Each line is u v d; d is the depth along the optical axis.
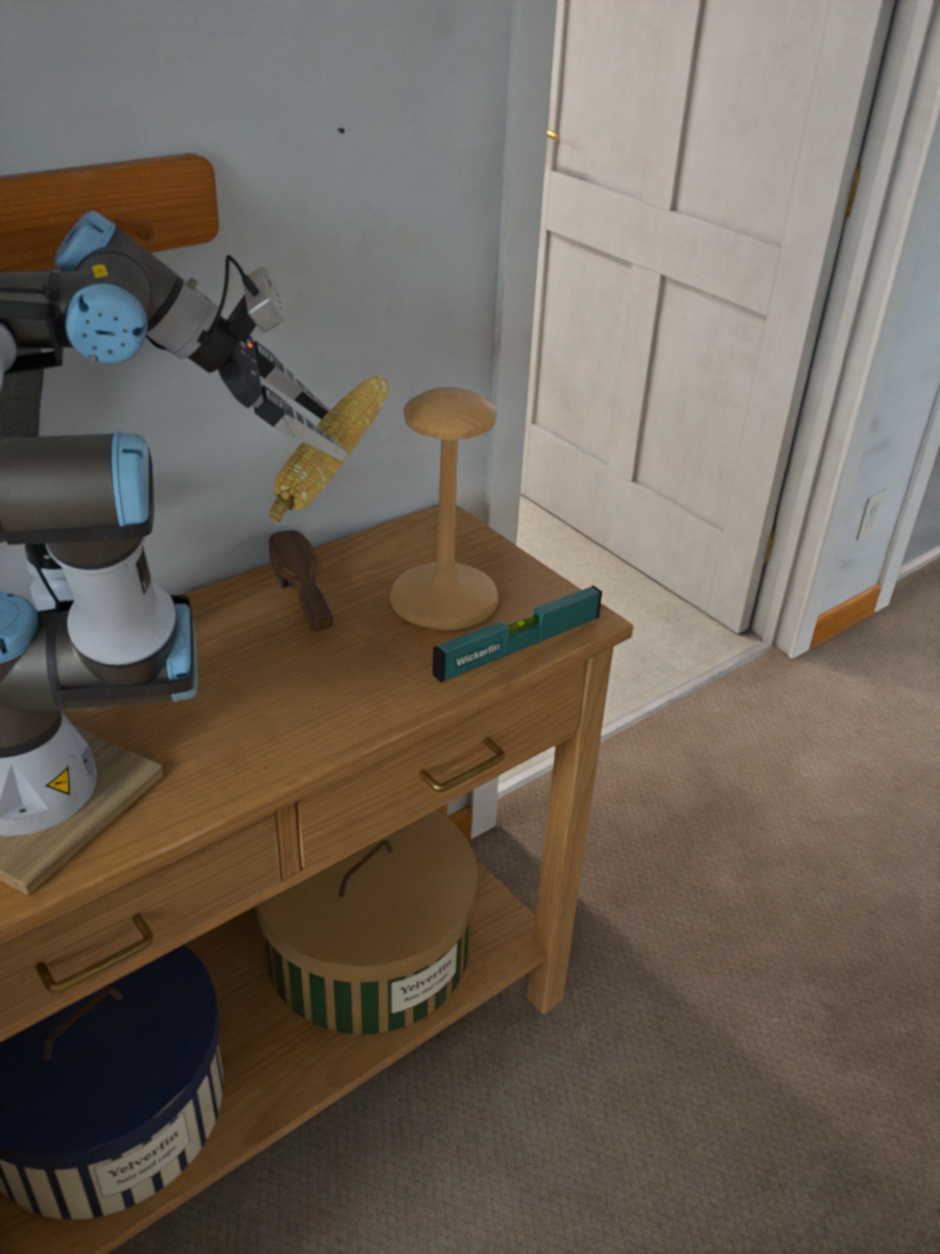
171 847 1.033
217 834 1.064
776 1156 1.607
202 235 1.161
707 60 2.217
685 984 1.846
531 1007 1.797
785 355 2.284
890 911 1.992
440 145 1.315
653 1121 1.644
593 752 1.471
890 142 1.984
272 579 1.407
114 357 0.905
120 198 1.088
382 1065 1.541
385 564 1.447
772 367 2.322
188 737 1.156
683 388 2.567
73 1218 1.345
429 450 1.548
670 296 2.505
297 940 1.499
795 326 2.240
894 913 1.988
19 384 1.019
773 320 2.280
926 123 1.933
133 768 1.093
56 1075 1.324
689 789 2.231
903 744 2.371
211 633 1.307
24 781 0.997
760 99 2.148
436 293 1.420
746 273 2.296
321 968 1.483
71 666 0.946
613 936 1.922
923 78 1.911
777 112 2.127
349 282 1.328
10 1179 1.317
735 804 2.201
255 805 1.081
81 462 0.760
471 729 1.271
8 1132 1.264
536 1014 1.787
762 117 2.158
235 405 1.311
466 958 1.661
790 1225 1.527
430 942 1.505
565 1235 1.504
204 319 1.011
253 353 1.082
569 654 1.302
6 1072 1.324
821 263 2.143
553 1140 1.614
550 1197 1.546
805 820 2.172
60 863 1.001
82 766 1.043
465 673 1.263
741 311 2.356
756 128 2.177
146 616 0.913
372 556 1.462
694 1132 1.633
